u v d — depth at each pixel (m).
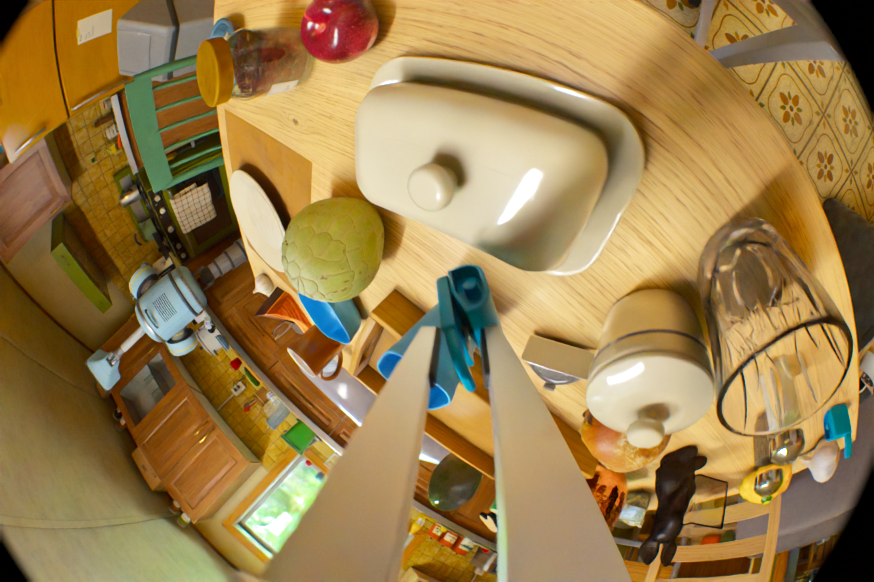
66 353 0.928
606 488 0.249
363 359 0.437
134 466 1.054
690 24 0.221
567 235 0.115
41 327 0.670
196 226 1.570
